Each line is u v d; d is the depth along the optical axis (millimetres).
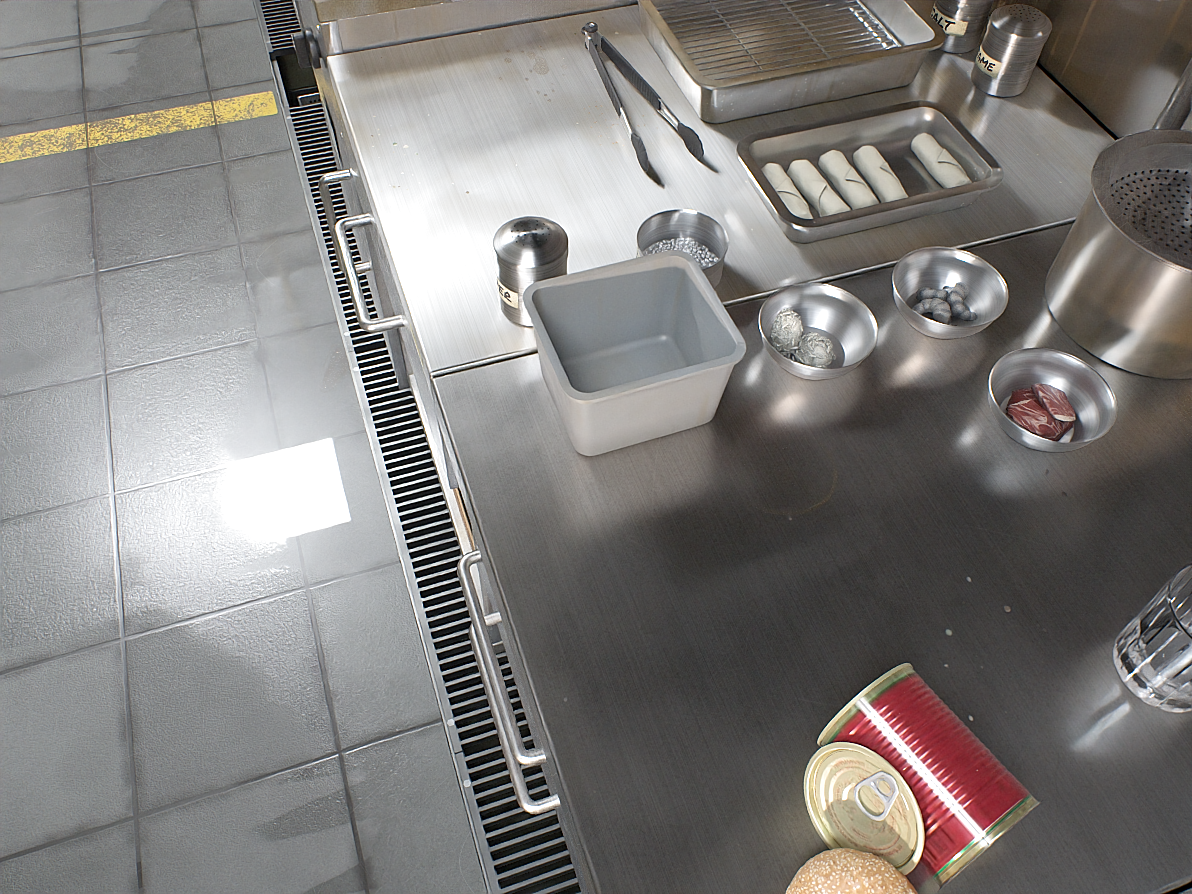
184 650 1610
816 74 1142
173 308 2063
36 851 1422
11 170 2314
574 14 1303
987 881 668
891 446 885
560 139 1138
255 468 1826
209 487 1799
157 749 1513
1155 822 693
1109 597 799
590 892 698
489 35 1262
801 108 1183
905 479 864
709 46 1251
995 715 737
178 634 1626
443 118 1157
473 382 919
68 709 1547
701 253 1024
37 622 1634
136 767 1496
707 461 871
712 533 827
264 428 1882
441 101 1176
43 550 1715
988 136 1158
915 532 831
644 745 718
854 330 947
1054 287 978
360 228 1566
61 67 2562
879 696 656
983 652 768
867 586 800
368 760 1510
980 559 817
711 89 1098
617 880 663
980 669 759
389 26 1231
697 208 1071
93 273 2119
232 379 1952
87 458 1832
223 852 1426
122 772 1491
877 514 841
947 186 1078
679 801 695
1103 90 1163
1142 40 1092
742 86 1103
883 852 649
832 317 960
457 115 1161
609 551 814
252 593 1674
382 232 1044
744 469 866
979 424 902
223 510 1771
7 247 2161
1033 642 773
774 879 666
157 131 2413
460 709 1573
